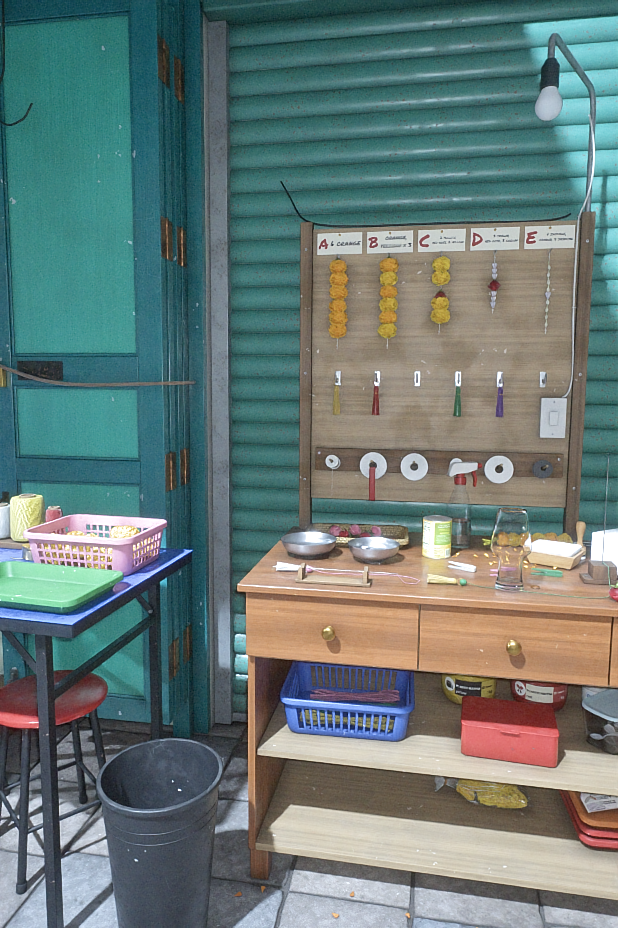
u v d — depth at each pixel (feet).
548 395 6.191
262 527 7.396
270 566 5.366
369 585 4.834
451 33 6.458
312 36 6.719
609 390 6.560
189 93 6.645
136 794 4.825
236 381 7.264
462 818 5.535
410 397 6.427
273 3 6.455
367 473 6.398
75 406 6.534
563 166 6.405
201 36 6.608
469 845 5.212
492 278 6.164
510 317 6.174
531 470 6.246
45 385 6.528
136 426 6.451
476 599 4.586
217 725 7.618
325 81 6.727
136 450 6.479
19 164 6.346
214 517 7.374
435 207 6.699
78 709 5.244
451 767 4.942
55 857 4.552
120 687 6.807
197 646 7.323
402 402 6.447
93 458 6.544
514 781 4.823
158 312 6.244
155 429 6.383
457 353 6.299
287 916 4.906
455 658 4.697
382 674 6.507
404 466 6.341
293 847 5.175
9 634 4.522
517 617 4.584
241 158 6.966
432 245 6.226
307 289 6.452
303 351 6.529
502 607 4.549
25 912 4.922
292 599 4.872
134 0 5.950
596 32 6.226
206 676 7.344
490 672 4.662
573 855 5.110
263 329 7.150
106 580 4.690
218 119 6.865
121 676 6.790
